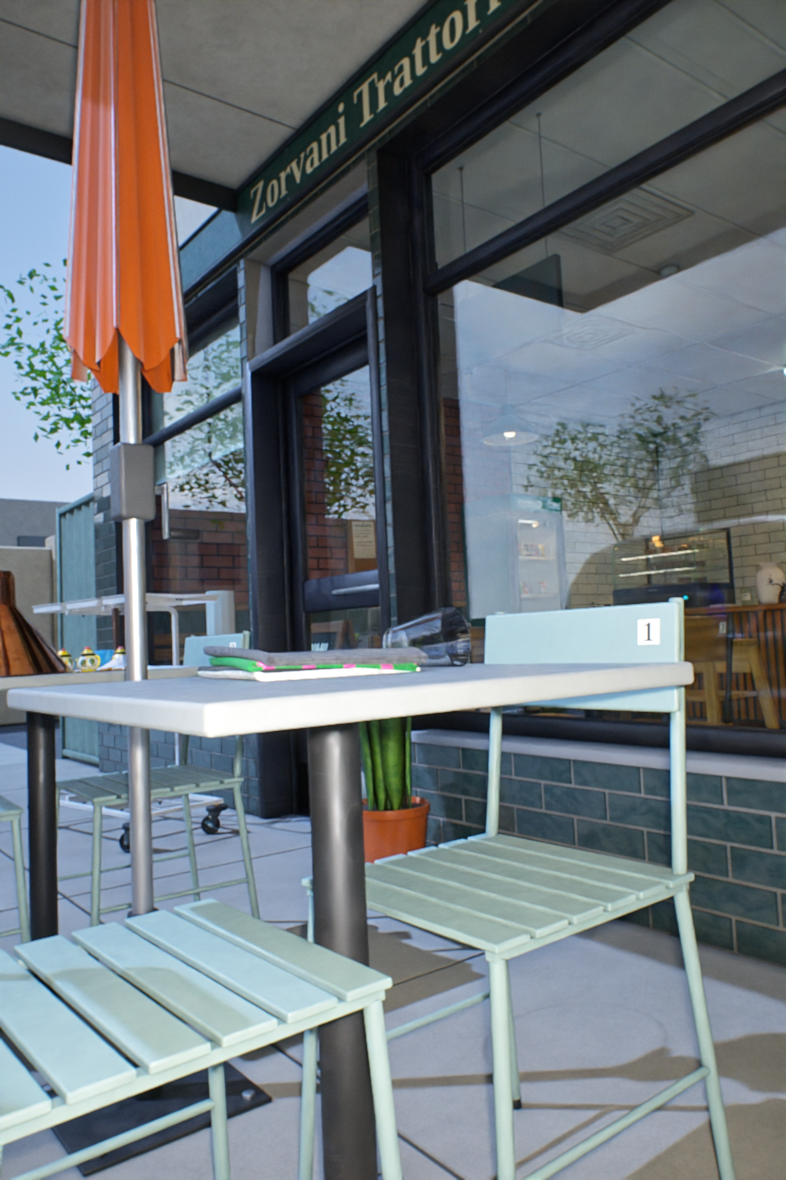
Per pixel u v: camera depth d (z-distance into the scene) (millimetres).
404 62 3043
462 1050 1629
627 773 2297
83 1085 650
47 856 2021
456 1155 1299
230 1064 1598
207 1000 797
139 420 1582
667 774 2197
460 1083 1509
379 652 1055
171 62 3181
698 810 2125
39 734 2034
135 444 1561
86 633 6100
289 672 1004
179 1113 1070
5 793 4974
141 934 1010
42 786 2028
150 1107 1460
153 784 2107
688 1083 1093
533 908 1034
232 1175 1275
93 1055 698
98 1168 1298
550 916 990
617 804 2322
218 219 4244
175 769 2387
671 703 1161
